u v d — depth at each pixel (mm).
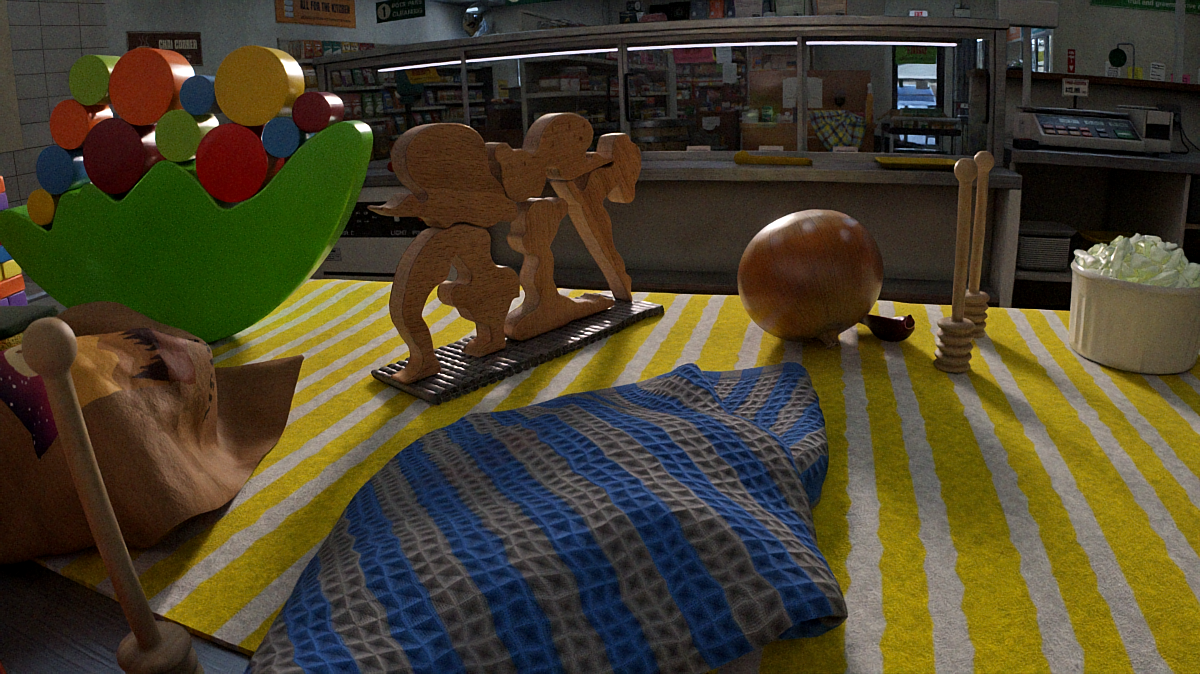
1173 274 315
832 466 277
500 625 157
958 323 354
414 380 364
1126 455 259
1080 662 158
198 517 251
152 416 224
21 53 2294
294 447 310
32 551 207
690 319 469
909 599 195
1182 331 320
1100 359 351
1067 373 347
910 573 207
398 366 389
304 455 302
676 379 324
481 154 374
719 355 405
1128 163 1912
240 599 205
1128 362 338
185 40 7130
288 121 420
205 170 423
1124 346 338
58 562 214
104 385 216
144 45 6590
